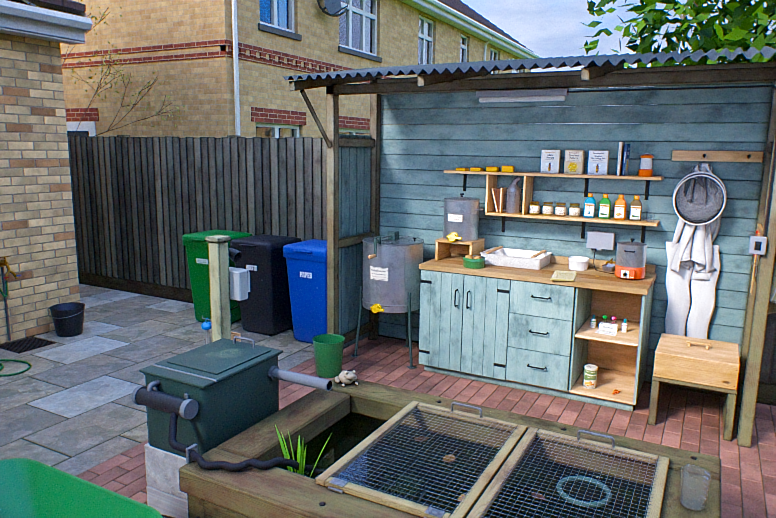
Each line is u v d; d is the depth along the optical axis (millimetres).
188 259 5883
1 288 5237
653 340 4481
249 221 6211
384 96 5203
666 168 4270
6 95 5124
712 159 4114
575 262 4443
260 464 2318
